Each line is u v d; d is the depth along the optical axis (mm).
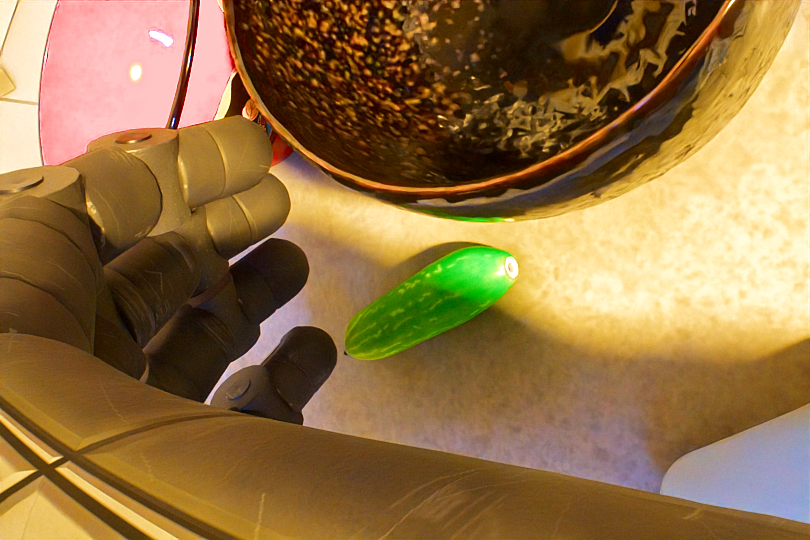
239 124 120
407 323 161
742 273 138
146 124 223
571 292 160
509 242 170
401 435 187
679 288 146
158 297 115
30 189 75
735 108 92
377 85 149
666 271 148
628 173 83
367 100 143
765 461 119
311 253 211
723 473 123
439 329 163
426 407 182
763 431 118
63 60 201
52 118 197
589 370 156
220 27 146
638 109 72
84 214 81
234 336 153
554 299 163
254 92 110
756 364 135
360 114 137
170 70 227
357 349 167
